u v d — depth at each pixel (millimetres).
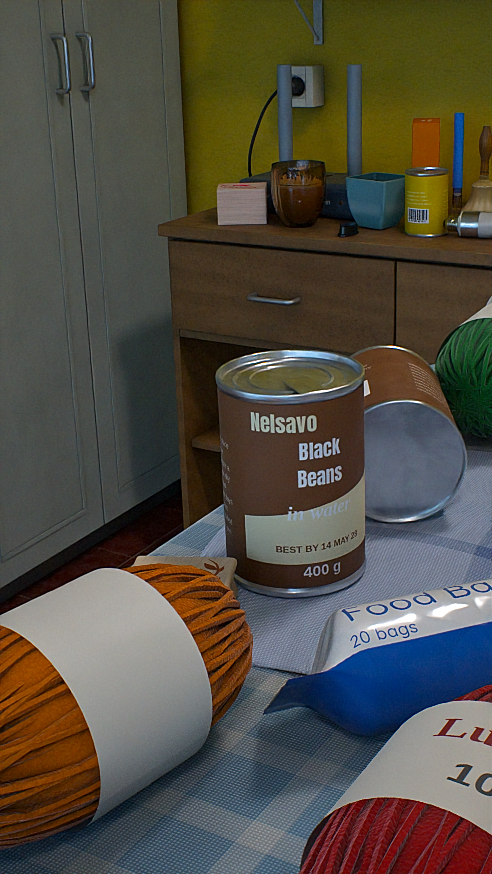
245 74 2496
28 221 2219
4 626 417
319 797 451
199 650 440
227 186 2184
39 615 423
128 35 2380
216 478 2499
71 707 402
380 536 660
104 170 2386
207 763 473
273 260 2102
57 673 403
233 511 597
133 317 2551
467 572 617
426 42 2268
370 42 2327
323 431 566
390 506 674
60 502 2438
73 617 423
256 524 587
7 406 2253
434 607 479
